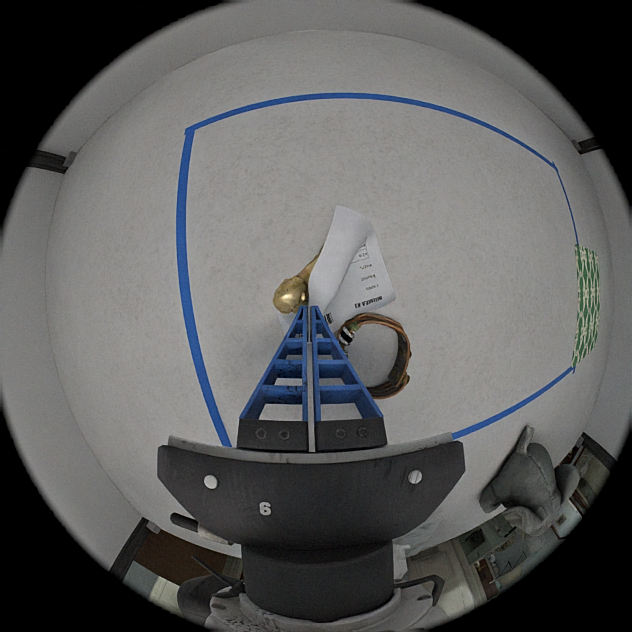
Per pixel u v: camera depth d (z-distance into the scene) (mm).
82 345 210
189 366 205
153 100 140
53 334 214
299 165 173
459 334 194
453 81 130
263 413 211
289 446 71
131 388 215
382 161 170
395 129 162
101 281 193
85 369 217
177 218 181
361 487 59
